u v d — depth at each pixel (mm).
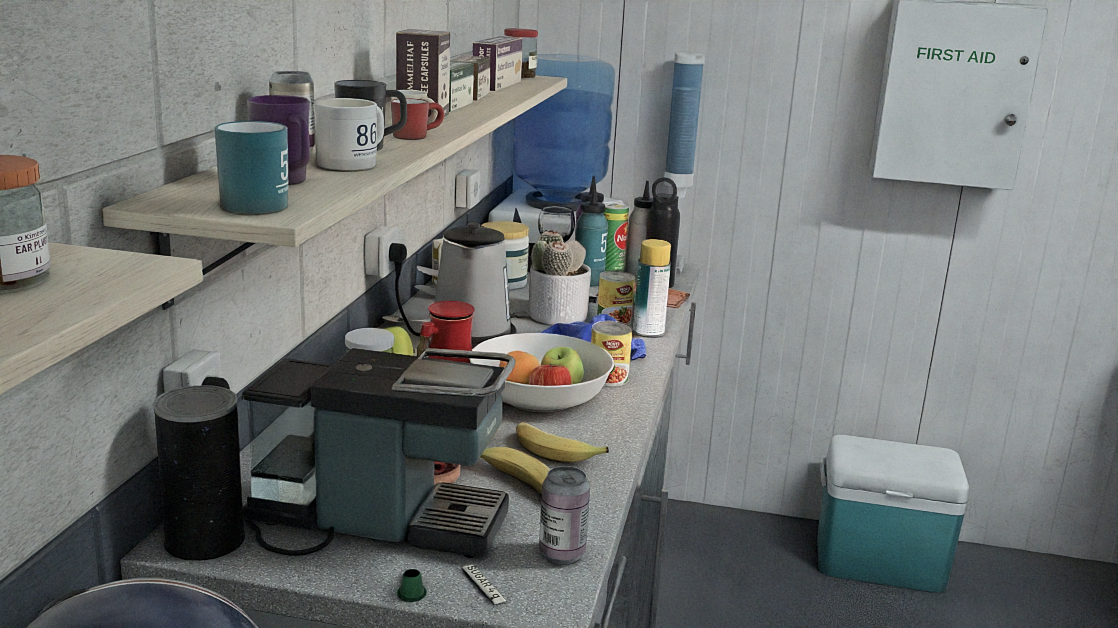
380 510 1401
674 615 2862
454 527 1412
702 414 3351
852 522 3006
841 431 3272
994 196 2965
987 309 3065
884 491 2955
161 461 1341
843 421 3260
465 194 2647
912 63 2758
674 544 3201
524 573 1382
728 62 3000
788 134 3028
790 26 2938
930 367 3156
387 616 1303
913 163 2835
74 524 1275
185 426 1309
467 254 2040
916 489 2935
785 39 2951
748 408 3314
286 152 1254
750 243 3148
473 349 1909
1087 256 2965
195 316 1491
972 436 3192
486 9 2742
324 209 1287
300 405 1385
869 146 2994
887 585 3049
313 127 1565
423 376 1377
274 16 1616
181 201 1289
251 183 1229
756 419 3318
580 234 2502
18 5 1075
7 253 876
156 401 1347
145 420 1396
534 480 1574
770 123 3030
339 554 1401
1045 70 2837
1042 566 3187
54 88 1143
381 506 1398
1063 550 3247
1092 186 2905
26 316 842
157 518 1453
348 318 2062
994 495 3235
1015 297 3040
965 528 3288
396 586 1340
